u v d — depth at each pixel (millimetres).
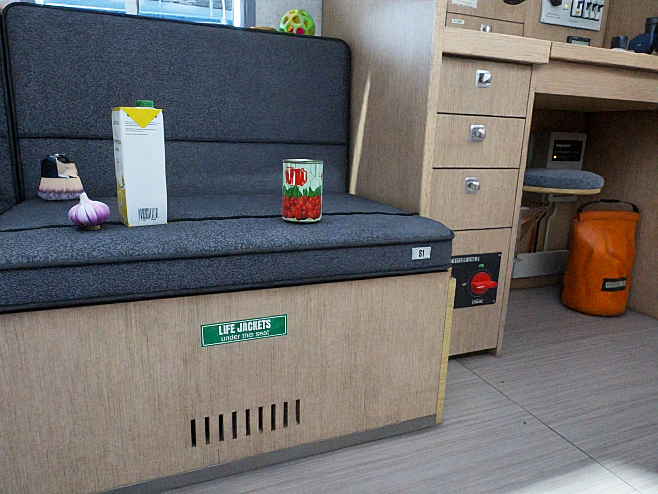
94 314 710
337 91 1337
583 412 1103
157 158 779
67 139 1109
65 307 696
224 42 1199
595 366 1331
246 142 1266
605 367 1327
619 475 898
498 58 1107
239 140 1255
